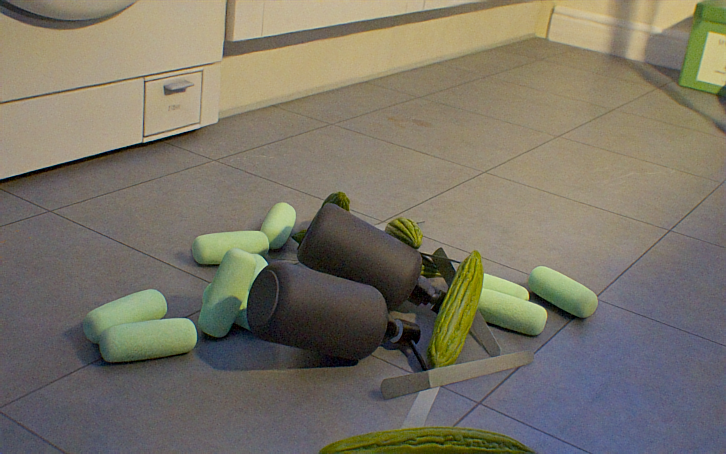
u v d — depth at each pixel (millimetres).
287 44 1719
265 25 1541
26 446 755
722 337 1074
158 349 880
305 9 1618
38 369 857
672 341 1051
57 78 1238
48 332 917
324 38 1811
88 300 984
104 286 1017
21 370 852
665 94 2186
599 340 1033
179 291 1026
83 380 849
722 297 1176
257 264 1025
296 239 1151
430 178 1460
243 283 935
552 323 1058
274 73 1713
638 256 1267
